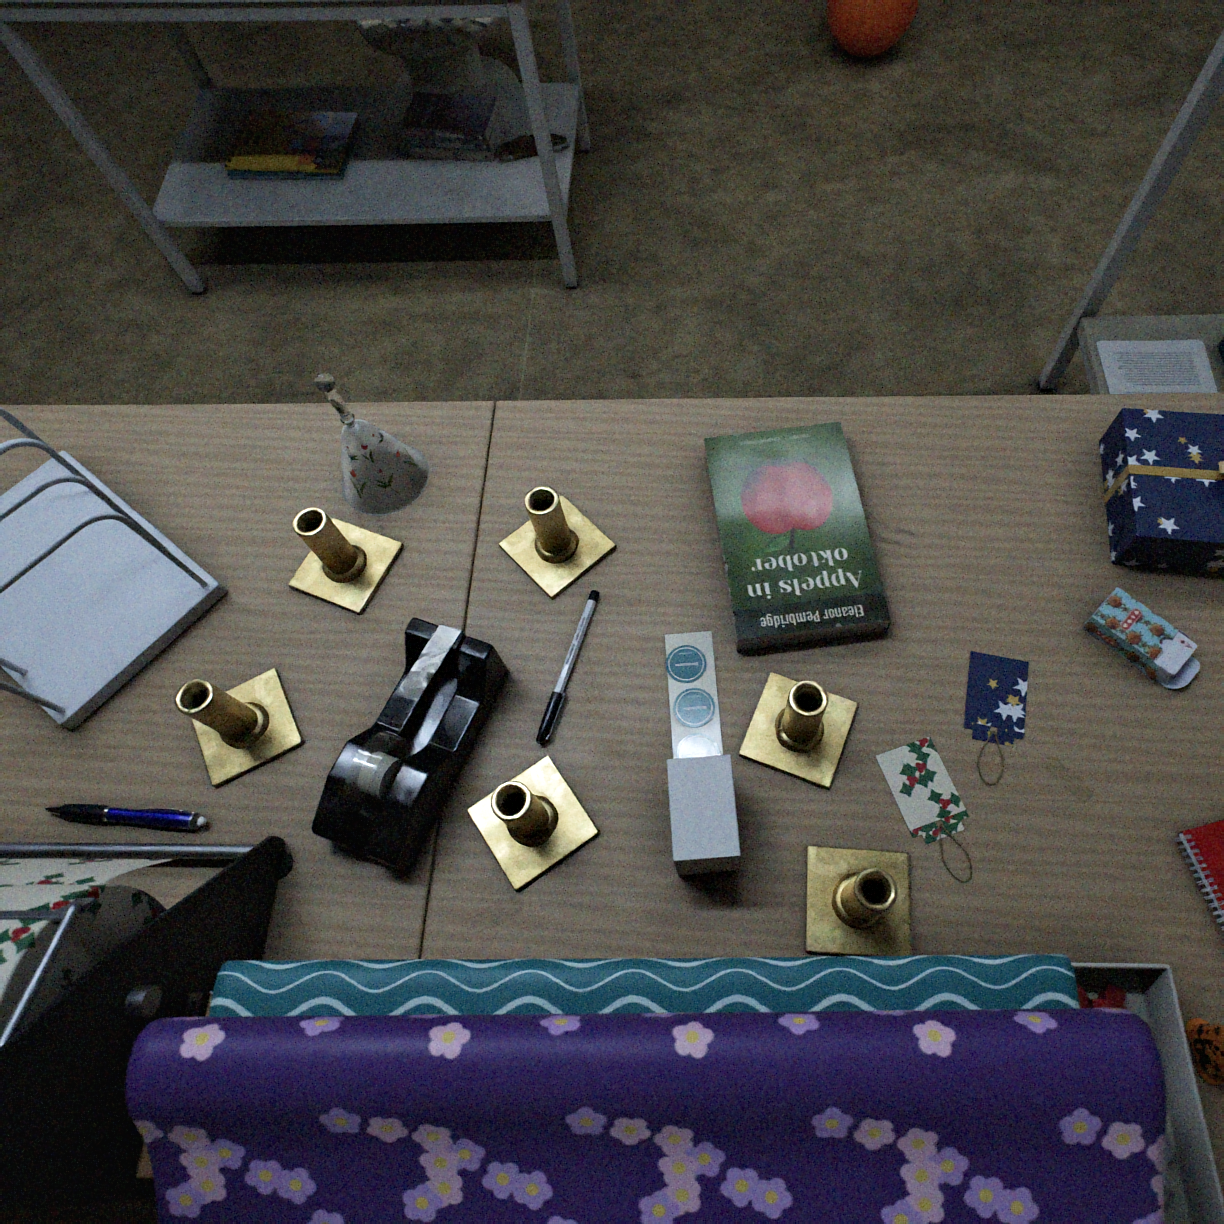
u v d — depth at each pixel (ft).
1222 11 8.208
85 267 7.281
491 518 2.576
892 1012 1.377
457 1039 1.299
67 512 2.566
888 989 1.525
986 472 2.586
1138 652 2.254
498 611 2.441
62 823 2.220
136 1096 1.272
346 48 8.473
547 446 2.684
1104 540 2.472
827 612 2.310
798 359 6.589
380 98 7.089
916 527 2.512
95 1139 1.515
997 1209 1.304
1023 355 6.530
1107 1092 1.282
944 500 2.549
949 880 2.083
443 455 2.683
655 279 7.002
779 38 8.310
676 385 6.520
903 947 2.006
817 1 8.539
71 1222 1.846
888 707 2.278
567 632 2.405
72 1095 1.460
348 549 2.419
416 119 6.560
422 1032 1.306
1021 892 2.065
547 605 2.444
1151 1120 1.284
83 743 2.312
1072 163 7.416
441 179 6.642
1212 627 2.344
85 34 8.678
